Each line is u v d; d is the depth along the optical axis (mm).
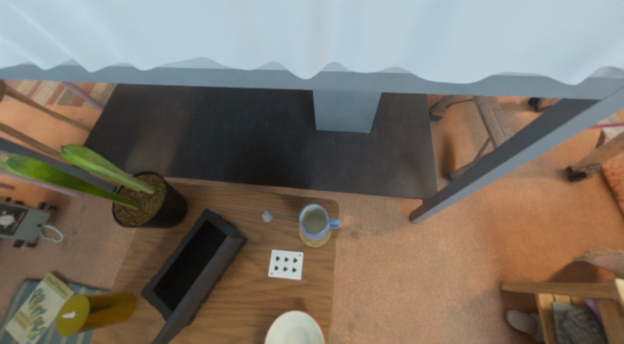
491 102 997
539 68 264
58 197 1326
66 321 459
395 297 990
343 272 1046
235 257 604
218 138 1108
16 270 1175
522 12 201
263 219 636
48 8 266
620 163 1107
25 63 389
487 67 255
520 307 940
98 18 263
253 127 1117
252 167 1030
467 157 1217
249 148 1071
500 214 1089
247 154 1059
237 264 597
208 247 602
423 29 239
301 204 646
